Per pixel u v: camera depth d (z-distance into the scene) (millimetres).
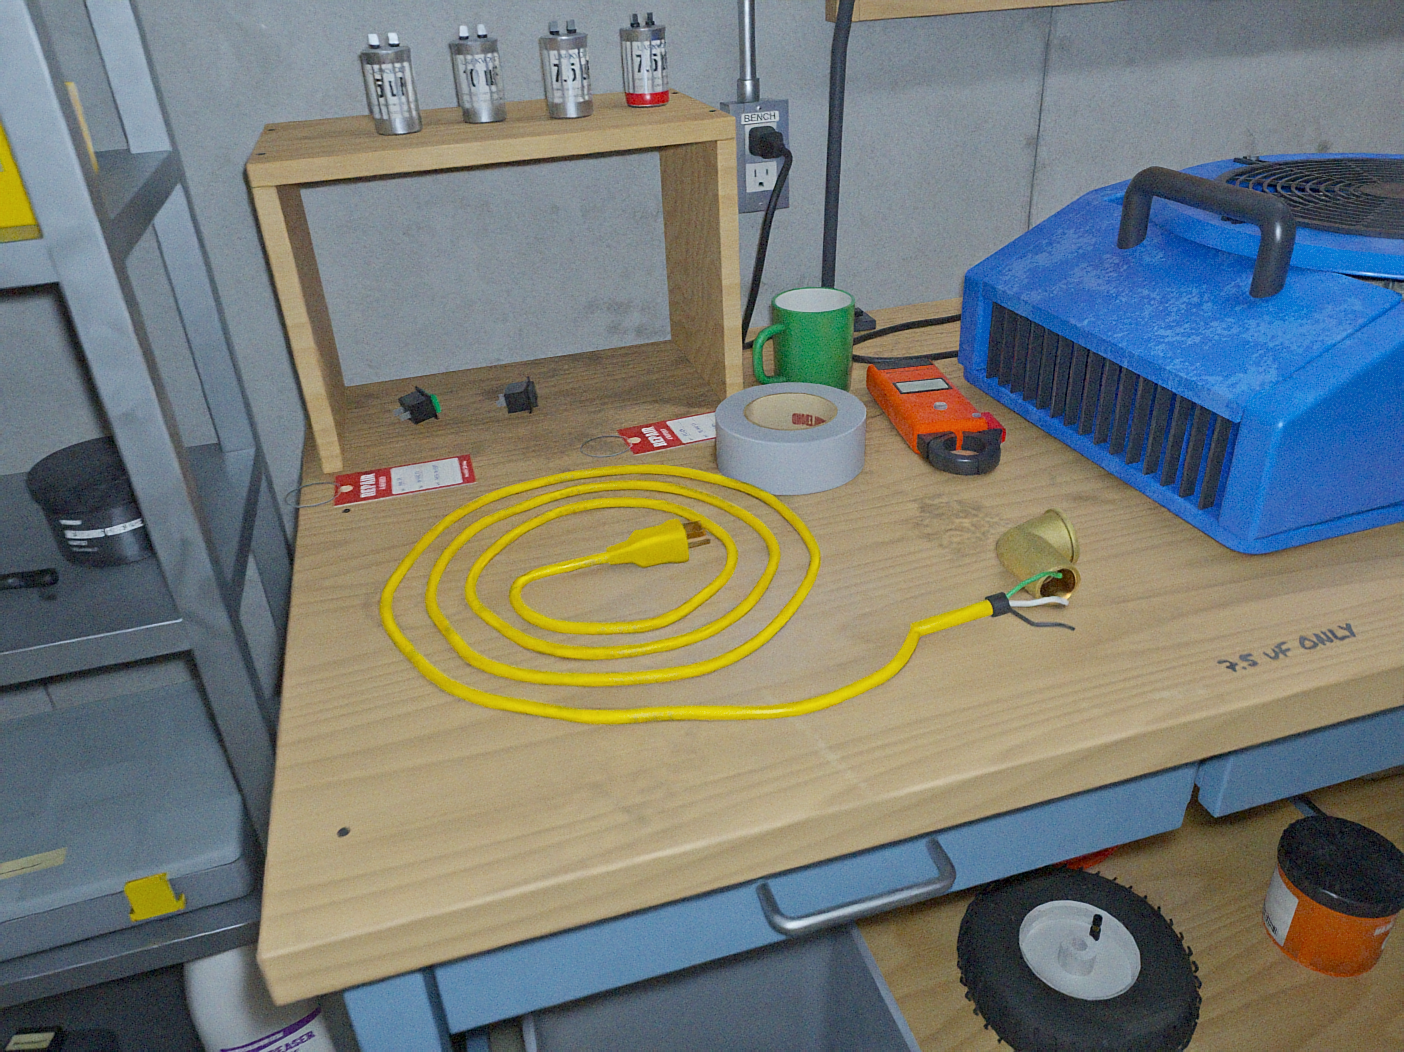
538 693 660
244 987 1152
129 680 1226
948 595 733
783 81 1114
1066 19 1169
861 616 716
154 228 976
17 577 868
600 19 1036
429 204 1072
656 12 1047
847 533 812
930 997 1232
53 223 672
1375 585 719
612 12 1036
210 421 1112
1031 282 925
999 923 1220
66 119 652
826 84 1128
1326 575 732
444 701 657
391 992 601
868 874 703
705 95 1098
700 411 1028
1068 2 1128
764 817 560
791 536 813
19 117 640
